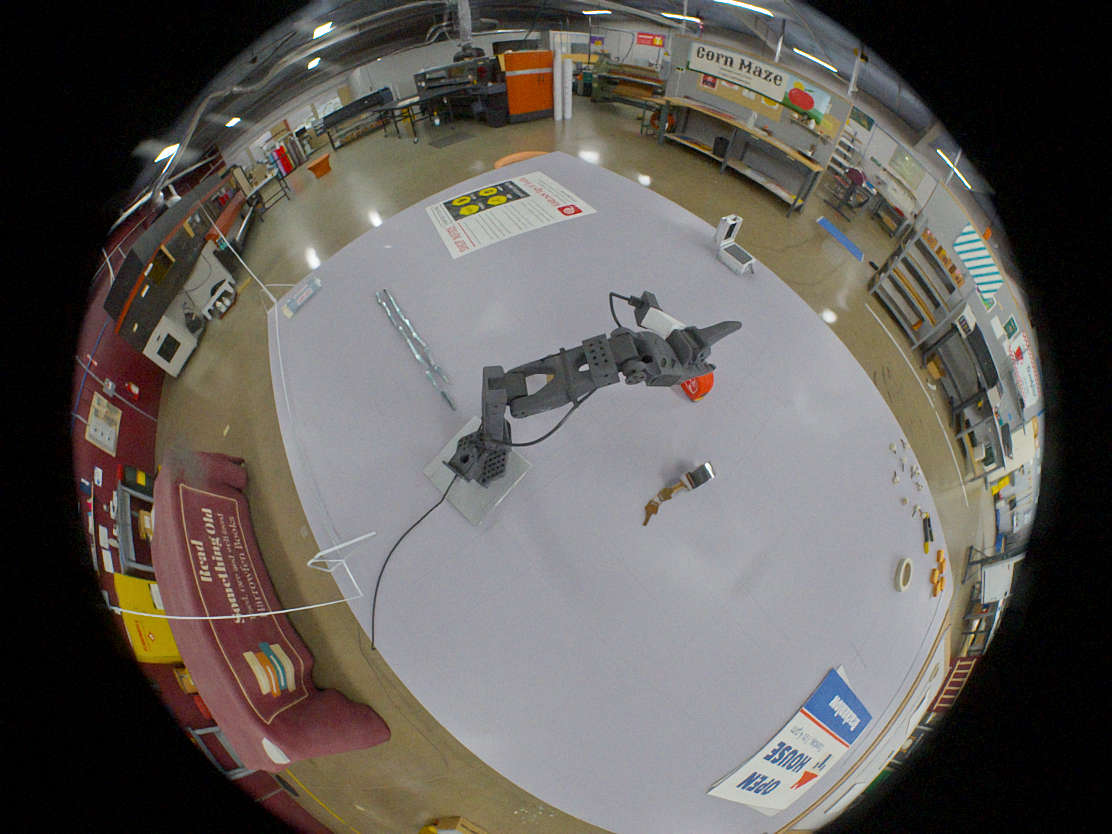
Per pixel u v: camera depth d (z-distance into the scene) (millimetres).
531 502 541
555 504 540
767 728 314
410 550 505
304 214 2859
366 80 3559
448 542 513
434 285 743
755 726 325
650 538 514
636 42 4717
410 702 993
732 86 1775
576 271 748
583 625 459
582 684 413
